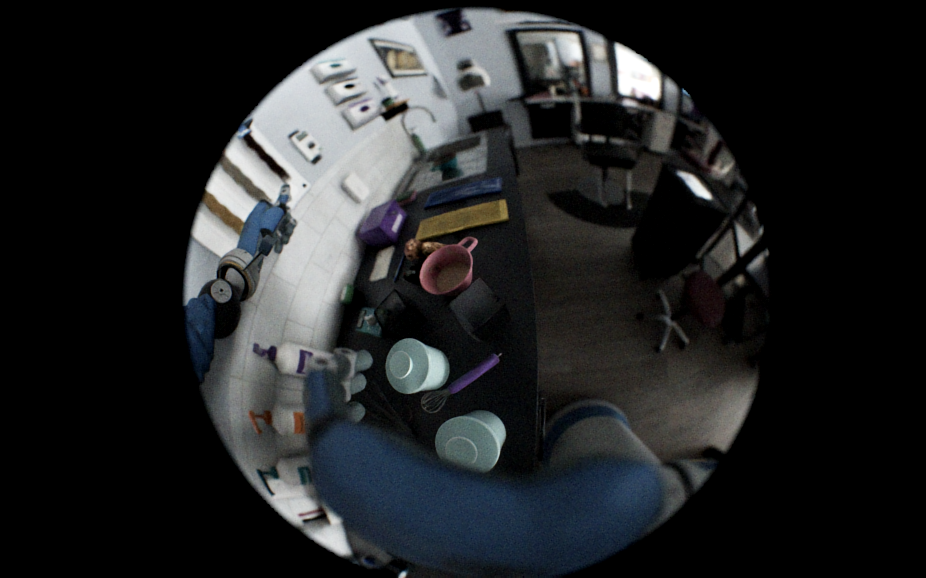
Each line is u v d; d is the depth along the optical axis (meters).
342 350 0.145
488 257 0.445
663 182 0.569
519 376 0.316
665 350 0.838
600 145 1.121
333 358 0.119
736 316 0.464
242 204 0.164
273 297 0.299
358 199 0.571
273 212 0.178
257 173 0.176
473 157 0.739
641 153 1.636
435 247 0.465
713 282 0.454
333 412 0.062
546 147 2.204
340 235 0.530
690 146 1.053
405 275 0.454
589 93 1.194
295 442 0.250
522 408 0.290
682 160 1.331
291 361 0.260
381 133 0.645
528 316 0.357
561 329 1.172
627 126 1.482
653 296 1.008
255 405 0.182
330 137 0.388
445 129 1.481
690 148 1.089
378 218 0.540
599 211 1.435
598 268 1.247
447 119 1.535
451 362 0.367
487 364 0.323
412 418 0.337
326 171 0.425
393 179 0.797
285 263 0.335
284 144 0.226
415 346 0.306
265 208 0.169
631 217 1.300
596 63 0.698
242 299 0.134
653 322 0.946
